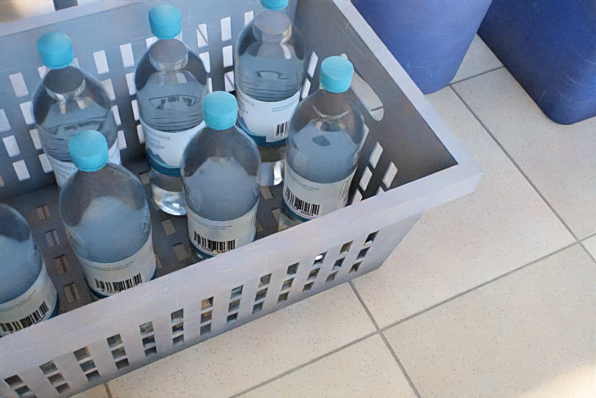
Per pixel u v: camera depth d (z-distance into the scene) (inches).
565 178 41.04
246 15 47.13
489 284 36.54
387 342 34.26
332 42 34.57
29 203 37.06
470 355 34.15
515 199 39.88
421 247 37.53
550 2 40.26
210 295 25.54
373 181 34.54
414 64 41.26
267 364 33.09
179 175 34.07
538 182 40.71
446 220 38.67
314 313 34.81
